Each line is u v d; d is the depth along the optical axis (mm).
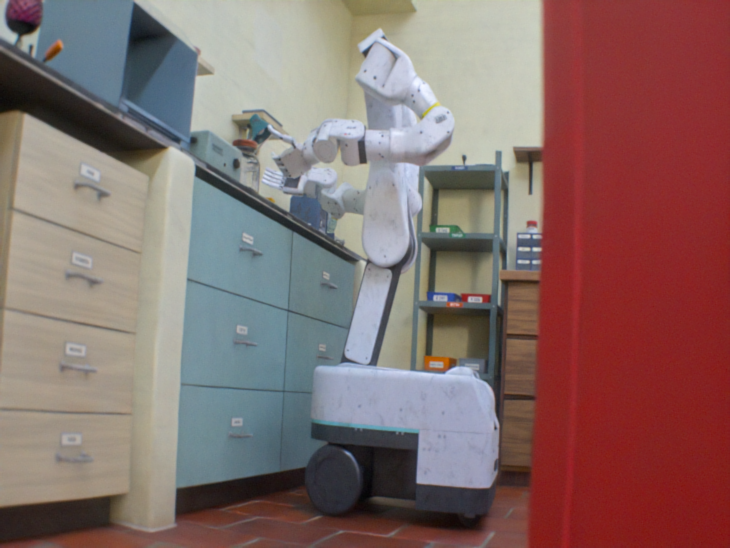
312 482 2311
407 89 2352
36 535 1500
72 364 1559
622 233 716
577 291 761
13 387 1370
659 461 648
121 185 1730
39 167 1440
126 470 1755
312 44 3887
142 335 1826
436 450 2220
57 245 1506
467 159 4167
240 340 2250
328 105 4134
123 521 1788
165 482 1838
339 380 2313
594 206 752
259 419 2430
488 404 2359
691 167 648
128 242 1765
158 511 1803
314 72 3925
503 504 2788
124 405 1752
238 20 3085
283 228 2593
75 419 1566
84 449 1595
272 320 2520
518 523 2366
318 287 2919
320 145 2363
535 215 4015
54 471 1489
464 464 2195
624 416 691
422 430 2237
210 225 2106
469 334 4058
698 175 640
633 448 677
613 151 735
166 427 1846
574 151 779
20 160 1381
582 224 765
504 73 4153
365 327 2520
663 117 680
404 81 2353
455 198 4164
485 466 2200
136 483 1789
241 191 2266
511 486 3373
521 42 4141
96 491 1634
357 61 4441
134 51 2219
